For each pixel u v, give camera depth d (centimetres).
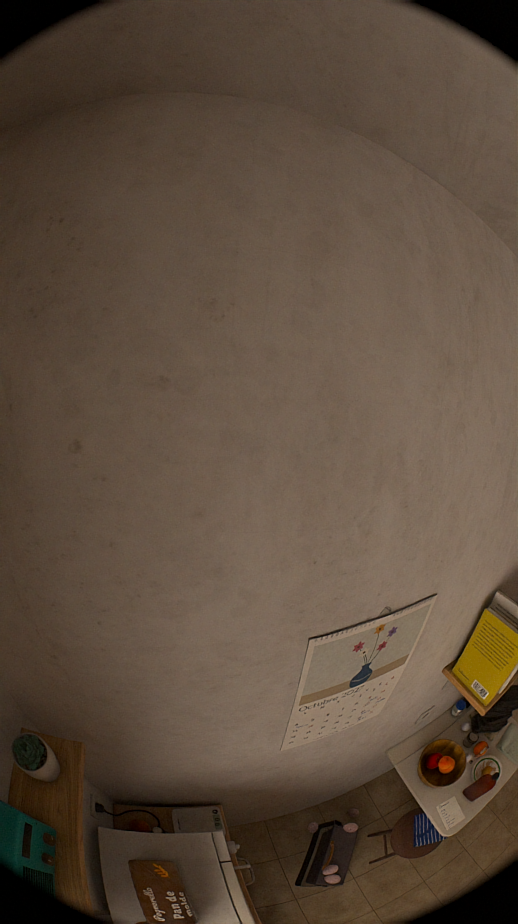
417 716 70.8
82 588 27.4
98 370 23.3
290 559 33.5
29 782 15.3
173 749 39.2
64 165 15.5
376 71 9.4
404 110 14.5
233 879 16.9
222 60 10.7
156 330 24.0
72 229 18.7
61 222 18.0
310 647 38.1
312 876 34.4
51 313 20.5
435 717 83.5
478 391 37.1
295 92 16.2
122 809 41.1
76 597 27.4
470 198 26.4
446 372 34.1
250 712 40.2
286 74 13.0
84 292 21.1
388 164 24.4
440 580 45.2
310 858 50.6
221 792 51.6
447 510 40.5
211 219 22.4
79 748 27.7
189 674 34.3
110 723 33.6
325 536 34.1
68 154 15.1
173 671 33.5
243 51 9.3
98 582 27.8
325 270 26.6
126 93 13.3
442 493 39.0
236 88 15.9
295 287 26.3
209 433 27.6
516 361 39.7
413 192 26.4
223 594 32.3
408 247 28.3
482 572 51.6
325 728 48.7
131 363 24.1
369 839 55.8
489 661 46.6
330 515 33.6
